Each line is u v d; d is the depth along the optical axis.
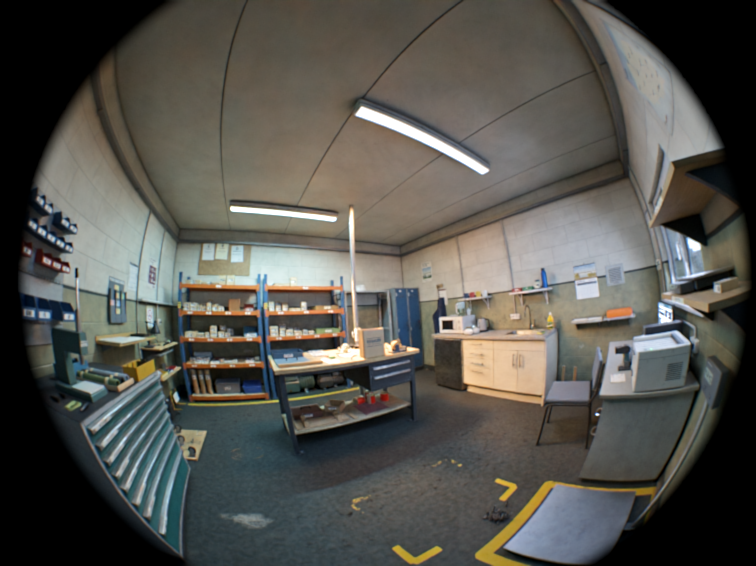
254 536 0.398
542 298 2.488
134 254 1.337
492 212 3.159
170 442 0.674
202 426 1.527
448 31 0.623
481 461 1.218
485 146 1.764
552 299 2.365
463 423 1.928
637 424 0.428
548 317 2.302
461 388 2.844
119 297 1.043
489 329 3.178
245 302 3.252
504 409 2.039
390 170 2.218
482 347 2.676
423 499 0.899
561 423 1.366
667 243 0.837
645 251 1.282
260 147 1.565
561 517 0.333
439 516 0.711
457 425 1.908
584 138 1.296
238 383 2.609
